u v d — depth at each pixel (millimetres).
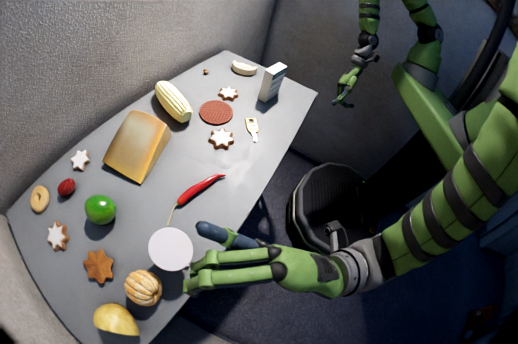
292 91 616
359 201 994
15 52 130
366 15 511
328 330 561
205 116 455
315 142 1375
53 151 270
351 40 880
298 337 538
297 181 1351
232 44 810
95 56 304
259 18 903
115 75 377
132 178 299
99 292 139
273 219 1110
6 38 103
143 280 157
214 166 371
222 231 156
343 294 135
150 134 344
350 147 1235
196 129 429
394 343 351
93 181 274
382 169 885
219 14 620
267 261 140
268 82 501
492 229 707
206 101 502
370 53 548
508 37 282
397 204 717
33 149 215
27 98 182
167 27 453
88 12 240
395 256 141
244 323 599
